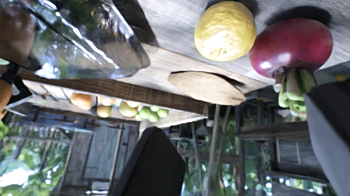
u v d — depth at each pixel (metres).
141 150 0.064
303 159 1.663
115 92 0.452
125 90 0.465
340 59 0.269
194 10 0.202
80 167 4.484
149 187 0.059
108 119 1.787
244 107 3.452
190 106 0.541
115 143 4.986
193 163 4.469
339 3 0.175
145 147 0.066
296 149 1.740
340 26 0.205
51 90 0.725
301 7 0.184
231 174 4.163
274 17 0.201
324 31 0.167
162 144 0.074
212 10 0.170
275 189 1.796
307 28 0.166
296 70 0.185
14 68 0.293
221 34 0.166
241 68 0.327
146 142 0.068
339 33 0.216
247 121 3.772
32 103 1.071
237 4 0.168
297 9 0.187
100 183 4.556
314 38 0.164
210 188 2.198
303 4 0.181
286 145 1.839
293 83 0.171
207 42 0.178
